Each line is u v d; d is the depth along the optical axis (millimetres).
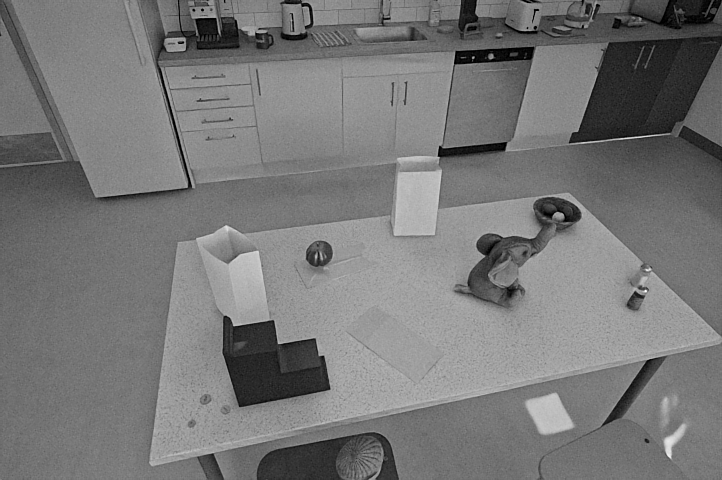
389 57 2975
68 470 1714
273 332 1050
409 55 2997
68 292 2427
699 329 1355
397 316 1372
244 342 1028
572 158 3685
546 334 1329
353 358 1251
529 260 1583
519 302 1427
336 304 1406
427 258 1582
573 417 1921
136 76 2636
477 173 3472
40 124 3265
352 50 2852
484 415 1920
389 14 3287
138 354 2127
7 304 2353
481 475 1728
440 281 1494
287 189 3248
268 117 3037
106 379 2021
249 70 2839
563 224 1669
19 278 2502
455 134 3477
